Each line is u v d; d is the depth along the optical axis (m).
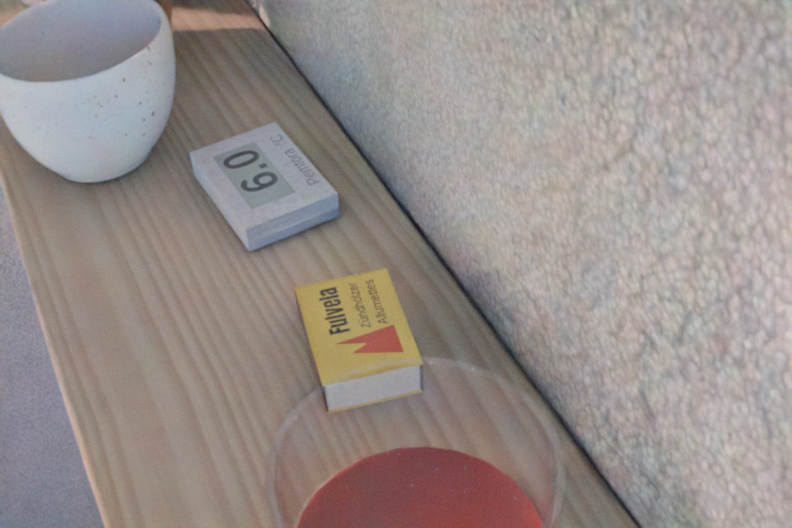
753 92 0.242
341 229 0.492
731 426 0.298
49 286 0.472
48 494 1.385
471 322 0.447
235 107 0.566
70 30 0.535
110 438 0.409
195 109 0.566
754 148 0.249
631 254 0.321
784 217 0.247
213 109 0.565
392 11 0.437
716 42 0.249
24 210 0.511
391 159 0.499
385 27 0.450
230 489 0.390
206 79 0.587
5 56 0.509
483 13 0.360
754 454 0.291
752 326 0.273
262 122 0.555
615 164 0.313
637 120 0.294
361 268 0.472
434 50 0.410
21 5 0.664
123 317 0.456
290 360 0.435
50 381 1.268
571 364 0.387
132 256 0.484
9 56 0.512
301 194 0.487
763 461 0.288
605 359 0.360
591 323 0.362
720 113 0.257
